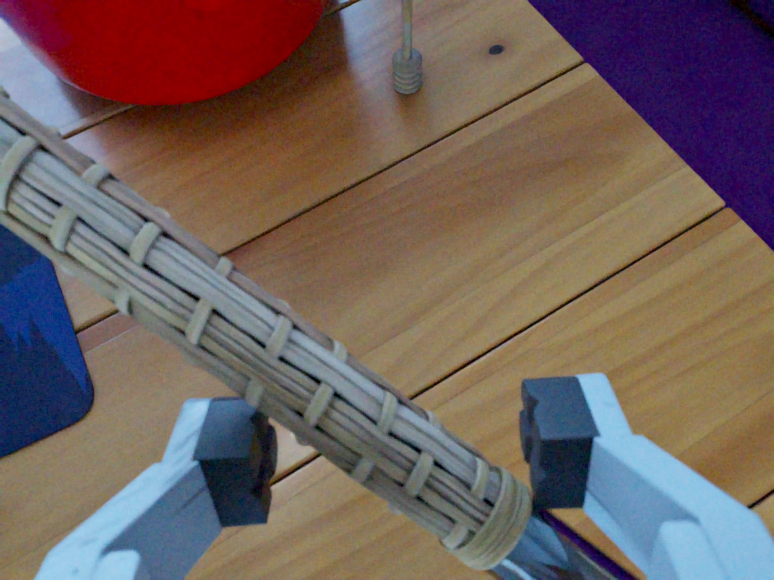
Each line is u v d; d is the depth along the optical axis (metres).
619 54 0.833
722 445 0.351
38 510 0.350
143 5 0.351
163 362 0.382
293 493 0.349
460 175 0.426
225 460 0.106
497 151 0.433
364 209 0.419
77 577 0.088
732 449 0.350
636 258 0.399
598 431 0.104
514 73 0.459
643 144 0.431
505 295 0.391
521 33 0.474
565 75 0.457
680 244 0.400
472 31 0.476
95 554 0.091
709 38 0.837
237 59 0.412
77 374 0.379
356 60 0.469
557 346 0.377
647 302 0.386
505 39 0.472
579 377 0.115
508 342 0.379
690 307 0.383
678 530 0.087
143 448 0.362
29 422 0.368
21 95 0.467
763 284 0.387
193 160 0.439
